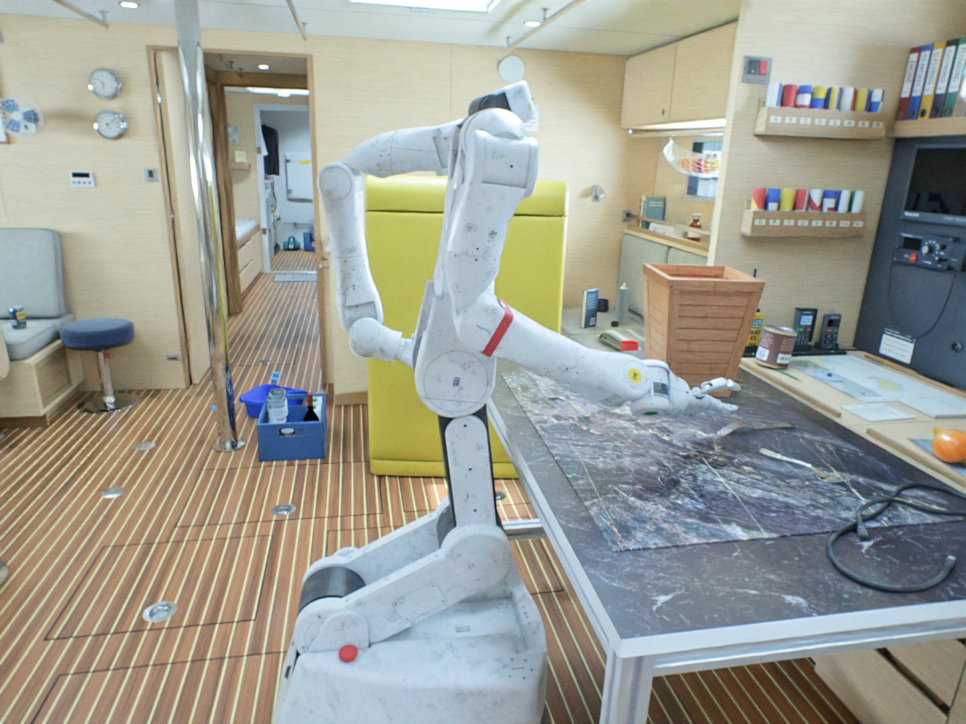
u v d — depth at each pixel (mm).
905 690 1522
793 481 1272
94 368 3853
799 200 2126
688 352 1674
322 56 3579
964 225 1906
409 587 1415
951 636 971
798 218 2127
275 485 2873
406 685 1334
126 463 3020
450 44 3685
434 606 1441
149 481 2865
